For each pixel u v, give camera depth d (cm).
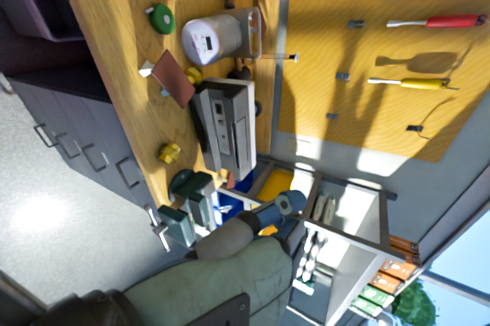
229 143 56.2
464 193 73.0
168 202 59.7
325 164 96.3
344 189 98.4
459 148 67.4
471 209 74.6
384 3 57.5
